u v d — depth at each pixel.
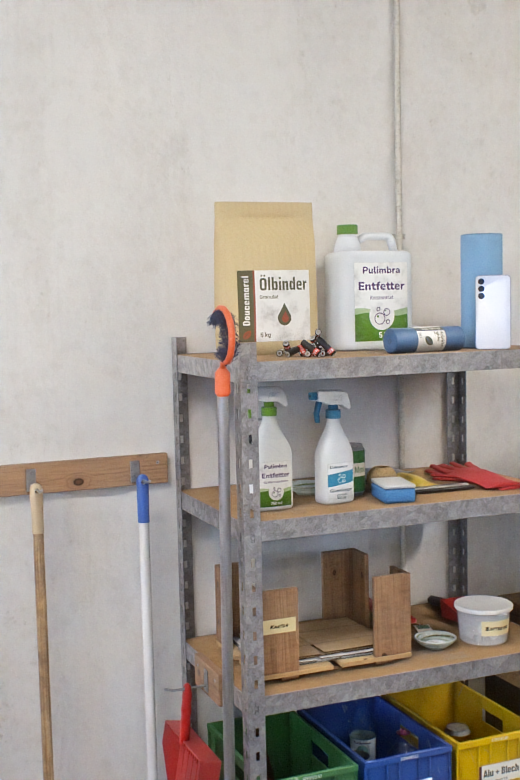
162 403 2.547
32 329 2.421
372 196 2.714
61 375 2.453
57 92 2.404
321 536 2.729
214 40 2.531
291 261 2.417
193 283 2.554
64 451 2.468
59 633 2.494
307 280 2.439
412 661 2.393
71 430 2.470
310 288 2.446
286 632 2.272
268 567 2.680
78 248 2.446
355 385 2.734
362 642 2.407
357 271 2.464
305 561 2.717
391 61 2.707
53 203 2.418
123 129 2.466
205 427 2.592
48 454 2.454
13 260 2.394
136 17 2.458
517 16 2.835
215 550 2.624
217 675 2.298
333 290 2.511
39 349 2.430
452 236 2.809
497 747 2.478
